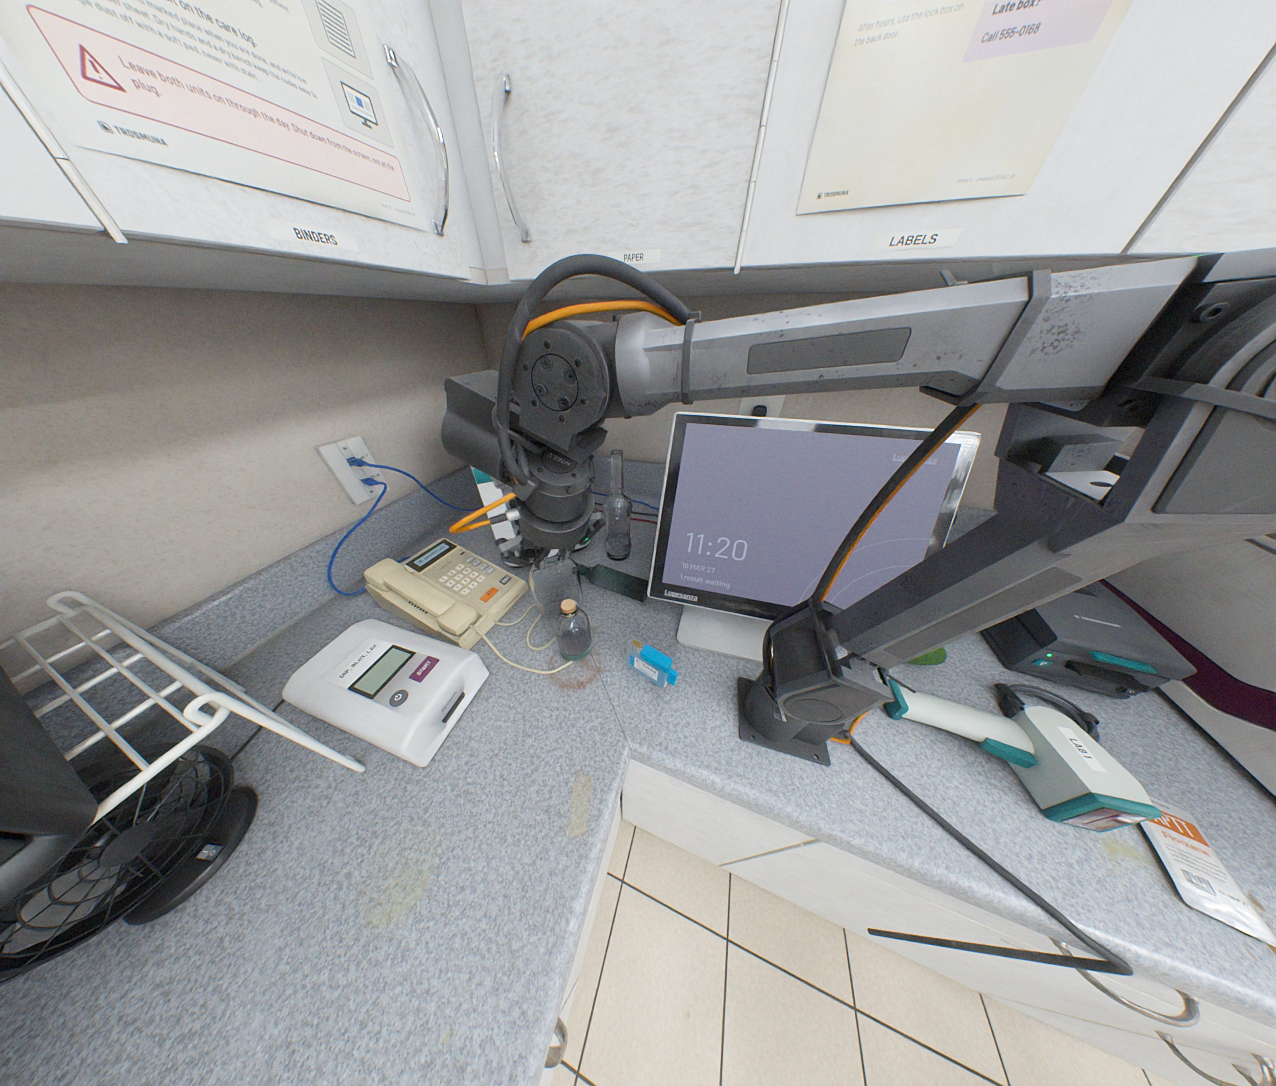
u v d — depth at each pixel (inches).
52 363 10.71
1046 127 7.39
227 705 8.07
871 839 10.93
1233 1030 11.69
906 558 13.41
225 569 16.25
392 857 10.57
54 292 10.44
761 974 27.75
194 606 15.23
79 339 11.09
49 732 11.79
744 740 13.51
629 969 28.03
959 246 9.07
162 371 13.03
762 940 29.35
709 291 18.86
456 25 10.25
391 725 11.66
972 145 7.92
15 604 11.01
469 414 7.95
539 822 11.35
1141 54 6.44
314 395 18.24
